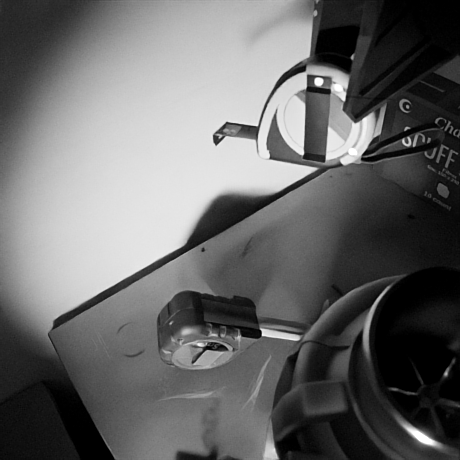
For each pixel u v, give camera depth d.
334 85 0.250
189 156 0.500
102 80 0.372
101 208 0.462
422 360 0.260
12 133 0.345
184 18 0.384
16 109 0.335
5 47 0.296
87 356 0.467
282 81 0.264
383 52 0.227
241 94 0.491
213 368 0.454
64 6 0.307
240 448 0.393
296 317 0.493
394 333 0.234
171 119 0.451
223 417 0.416
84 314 0.506
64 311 0.517
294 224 0.594
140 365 0.459
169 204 0.526
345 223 0.591
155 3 0.356
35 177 0.386
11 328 0.474
